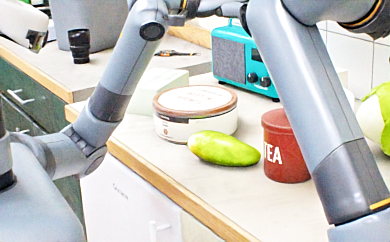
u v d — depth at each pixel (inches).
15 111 90.72
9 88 90.74
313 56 25.54
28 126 86.43
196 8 44.58
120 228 59.39
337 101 25.50
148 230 53.71
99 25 83.15
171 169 49.56
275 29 25.51
